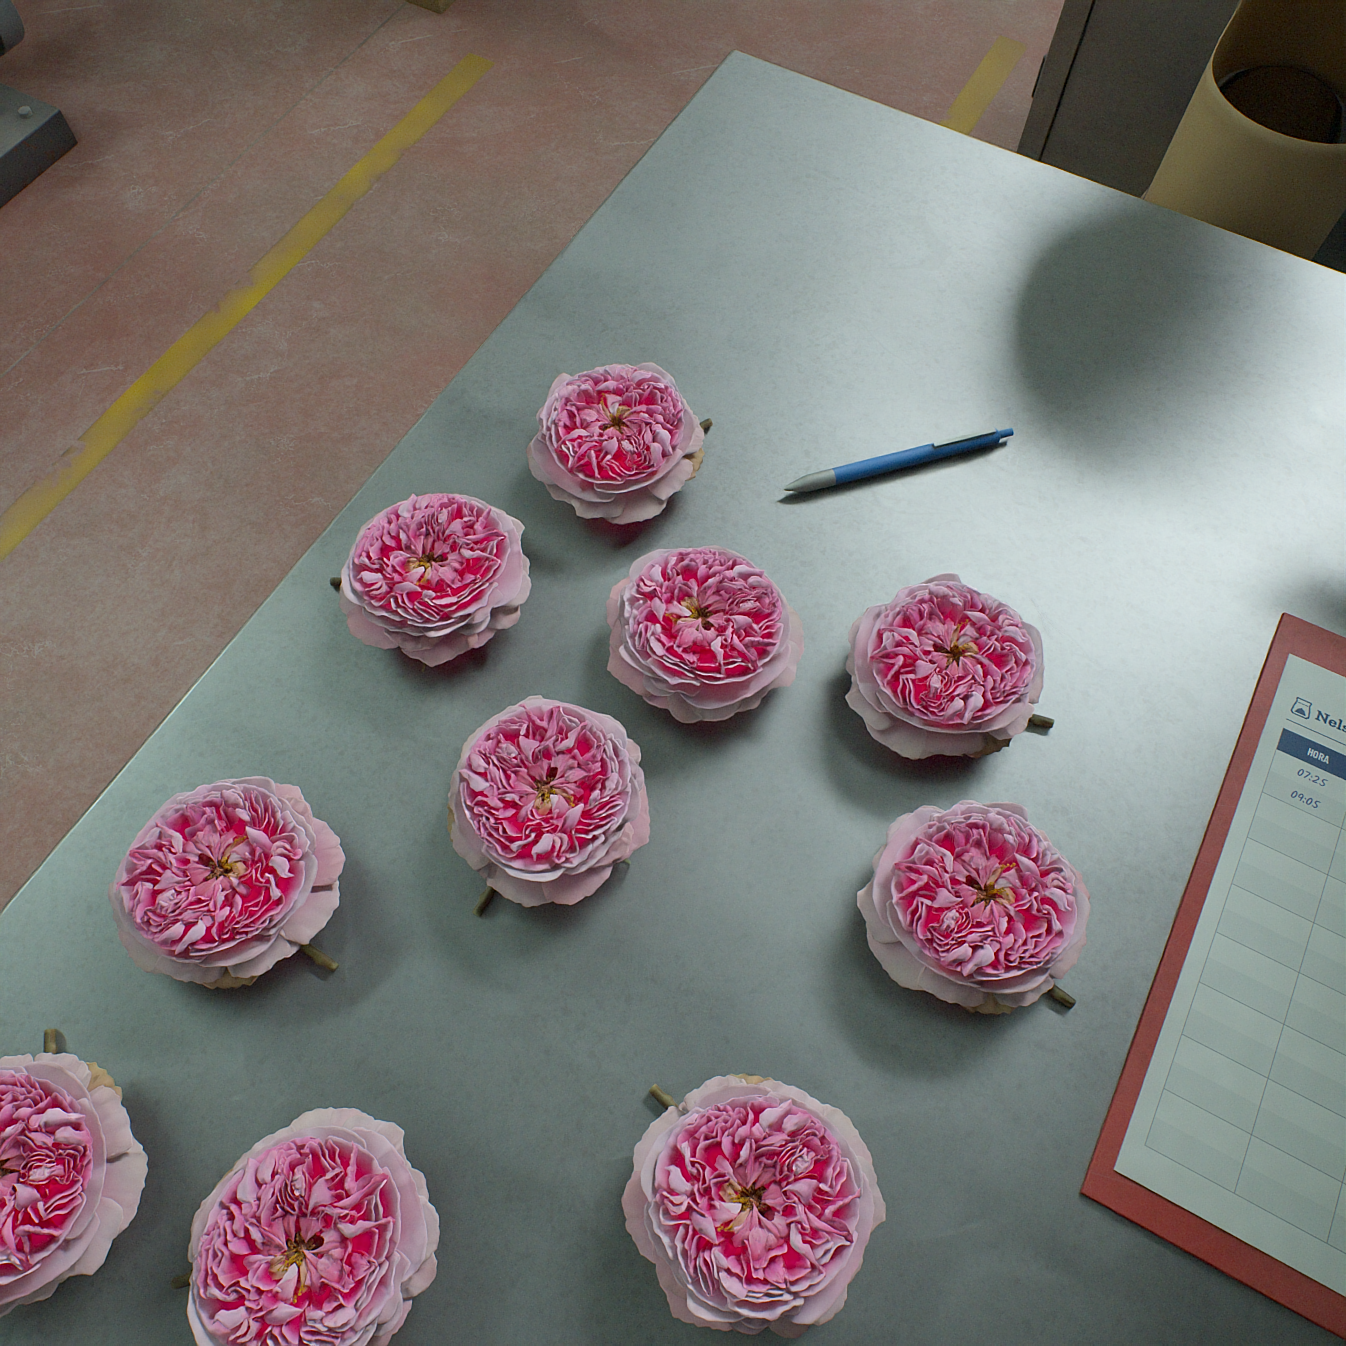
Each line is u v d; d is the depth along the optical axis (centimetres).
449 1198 47.1
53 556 161.1
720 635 54.8
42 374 176.2
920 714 53.1
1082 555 61.5
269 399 174.1
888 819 54.6
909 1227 46.6
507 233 190.3
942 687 53.2
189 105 204.6
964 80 208.3
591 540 61.8
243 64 209.8
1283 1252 45.9
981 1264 46.0
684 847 54.0
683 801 55.0
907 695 53.1
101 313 182.0
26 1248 42.6
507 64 210.0
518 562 57.9
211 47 212.0
